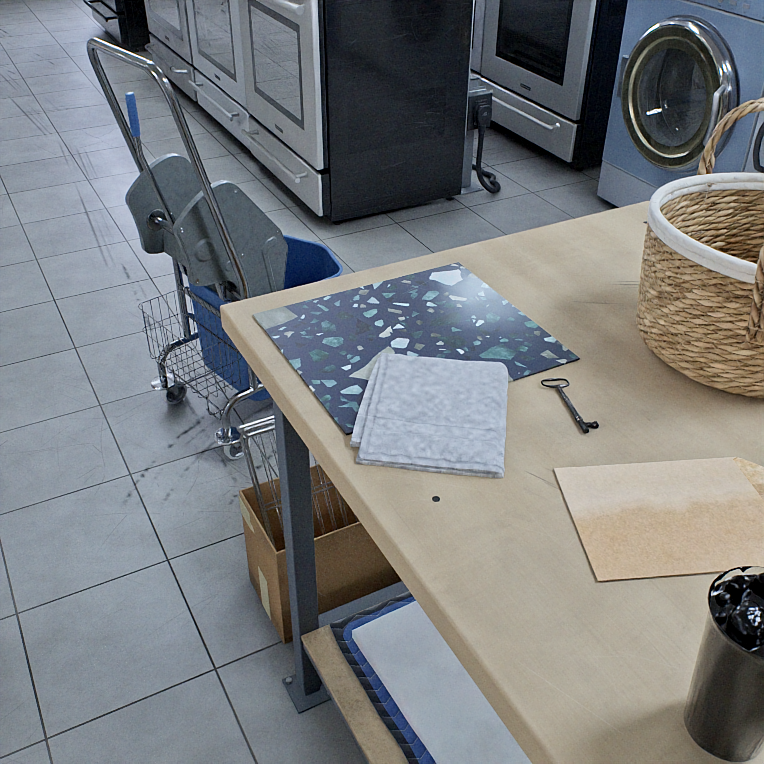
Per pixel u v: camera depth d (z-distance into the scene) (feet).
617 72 10.859
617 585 2.671
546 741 2.243
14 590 6.233
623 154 11.160
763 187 3.771
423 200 11.531
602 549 2.780
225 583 6.304
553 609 2.593
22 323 9.174
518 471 3.096
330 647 5.070
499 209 11.621
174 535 6.689
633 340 3.807
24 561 6.459
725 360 3.368
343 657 5.015
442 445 3.129
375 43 10.030
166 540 6.645
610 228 4.722
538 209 11.632
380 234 10.975
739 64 9.229
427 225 11.201
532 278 4.256
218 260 6.542
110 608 6.109
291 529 4.632
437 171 11.391
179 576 6.354
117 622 6.011
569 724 2.283
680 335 3.464
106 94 6.291
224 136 13.779
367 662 4.967
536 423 3.322
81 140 13.579
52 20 19.762
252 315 3.949
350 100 10.261
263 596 6.039
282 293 4.115
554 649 2.476
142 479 7.205
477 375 3.464
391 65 10.273
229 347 7.305
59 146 13.361
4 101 15.083
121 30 17.293
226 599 6.184
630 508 2.924
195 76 14.194
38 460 7.388
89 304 9.505
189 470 7.302
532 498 2.983
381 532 2.879
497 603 2.609
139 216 6.720
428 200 11.570
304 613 5.056
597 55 11.687
